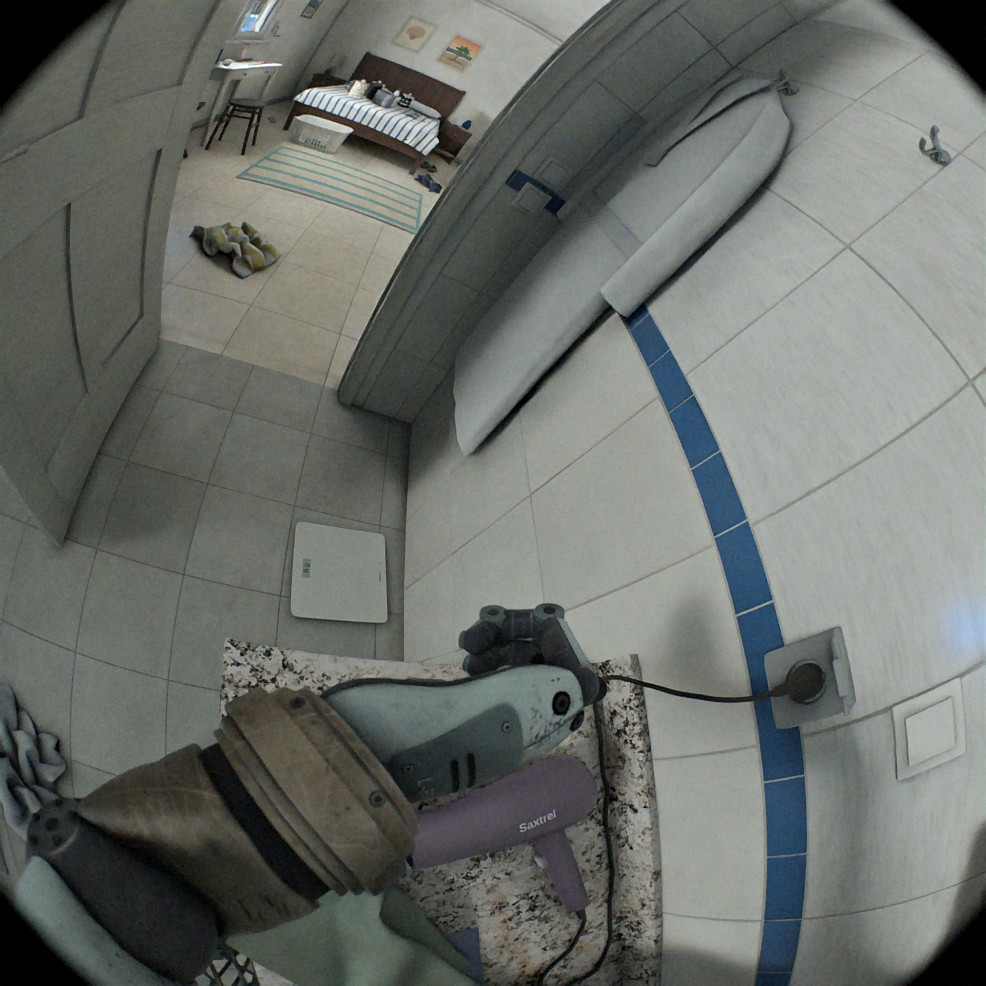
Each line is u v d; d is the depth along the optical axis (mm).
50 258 291
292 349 1438
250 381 1261
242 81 1765
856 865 154
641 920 301
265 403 1264
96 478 778
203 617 859
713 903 259
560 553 693
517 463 877
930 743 153
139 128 301
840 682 197
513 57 3040
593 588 608
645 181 568
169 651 756
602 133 691
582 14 1612
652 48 448
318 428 1357
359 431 1460
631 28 407
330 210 2092
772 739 313
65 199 234
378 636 1146
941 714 155
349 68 2881
